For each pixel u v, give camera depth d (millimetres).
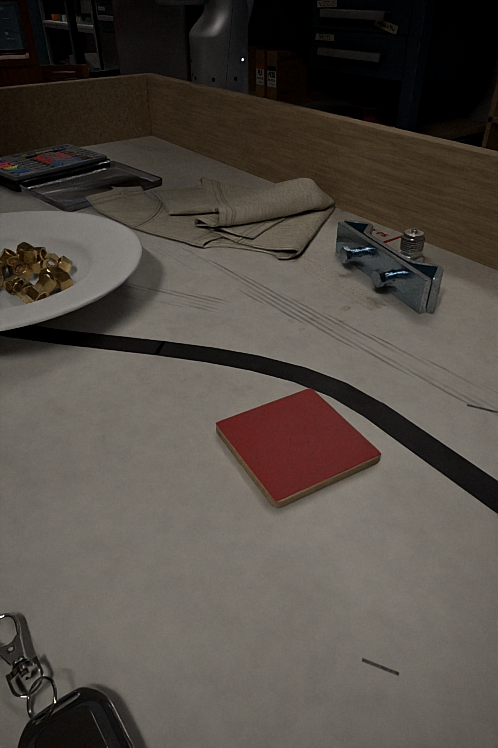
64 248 487
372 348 387
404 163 532
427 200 525
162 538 255
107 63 4805
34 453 302
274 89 2540
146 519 264
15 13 4646
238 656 210
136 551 249
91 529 260
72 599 230
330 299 447
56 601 229
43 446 307
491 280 474
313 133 619
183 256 520
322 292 457
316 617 223
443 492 277
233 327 412
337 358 377
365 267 483
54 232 493
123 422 323
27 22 2785
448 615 223
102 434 315
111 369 368
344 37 1850
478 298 447
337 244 520
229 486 281
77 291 389
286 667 207
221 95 735
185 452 302
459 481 282
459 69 1862
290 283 472
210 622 221
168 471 290
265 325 414
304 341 395
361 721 191
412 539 254
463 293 455
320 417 316
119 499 275
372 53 1744
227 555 247
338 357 378
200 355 380
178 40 1967
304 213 601
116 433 315
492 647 212
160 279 479
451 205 506
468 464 292
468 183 484
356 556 247
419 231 478
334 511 268
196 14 2040
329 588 234
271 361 374
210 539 255
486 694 198
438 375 360
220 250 531
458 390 347
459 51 1820
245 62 1115
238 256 519
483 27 1832
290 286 467
